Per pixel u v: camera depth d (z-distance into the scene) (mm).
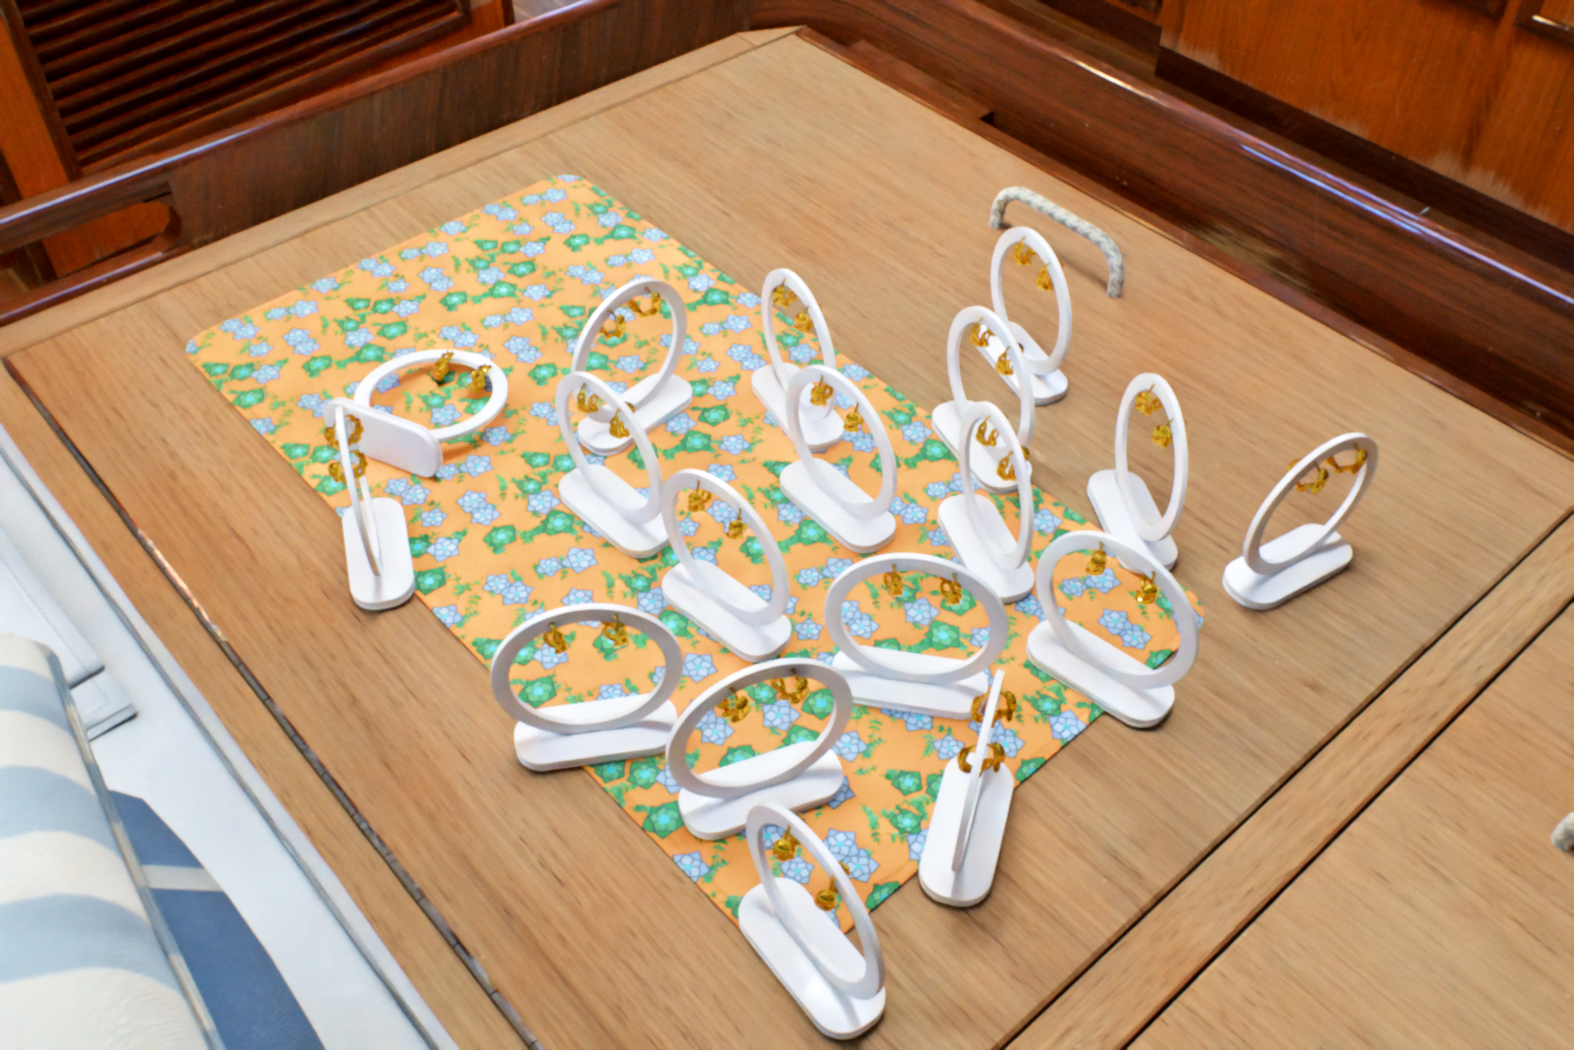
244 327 940
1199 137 1012
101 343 930
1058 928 644
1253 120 2028
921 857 659
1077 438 874
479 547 802
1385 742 717
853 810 684
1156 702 722
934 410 877
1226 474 853
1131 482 837
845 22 1236
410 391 896
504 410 884
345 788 692
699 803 677
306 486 839
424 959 630
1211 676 746
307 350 923
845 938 629
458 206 1045
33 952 262
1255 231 1014
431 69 1055
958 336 840
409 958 631
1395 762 709
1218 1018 615
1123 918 647
